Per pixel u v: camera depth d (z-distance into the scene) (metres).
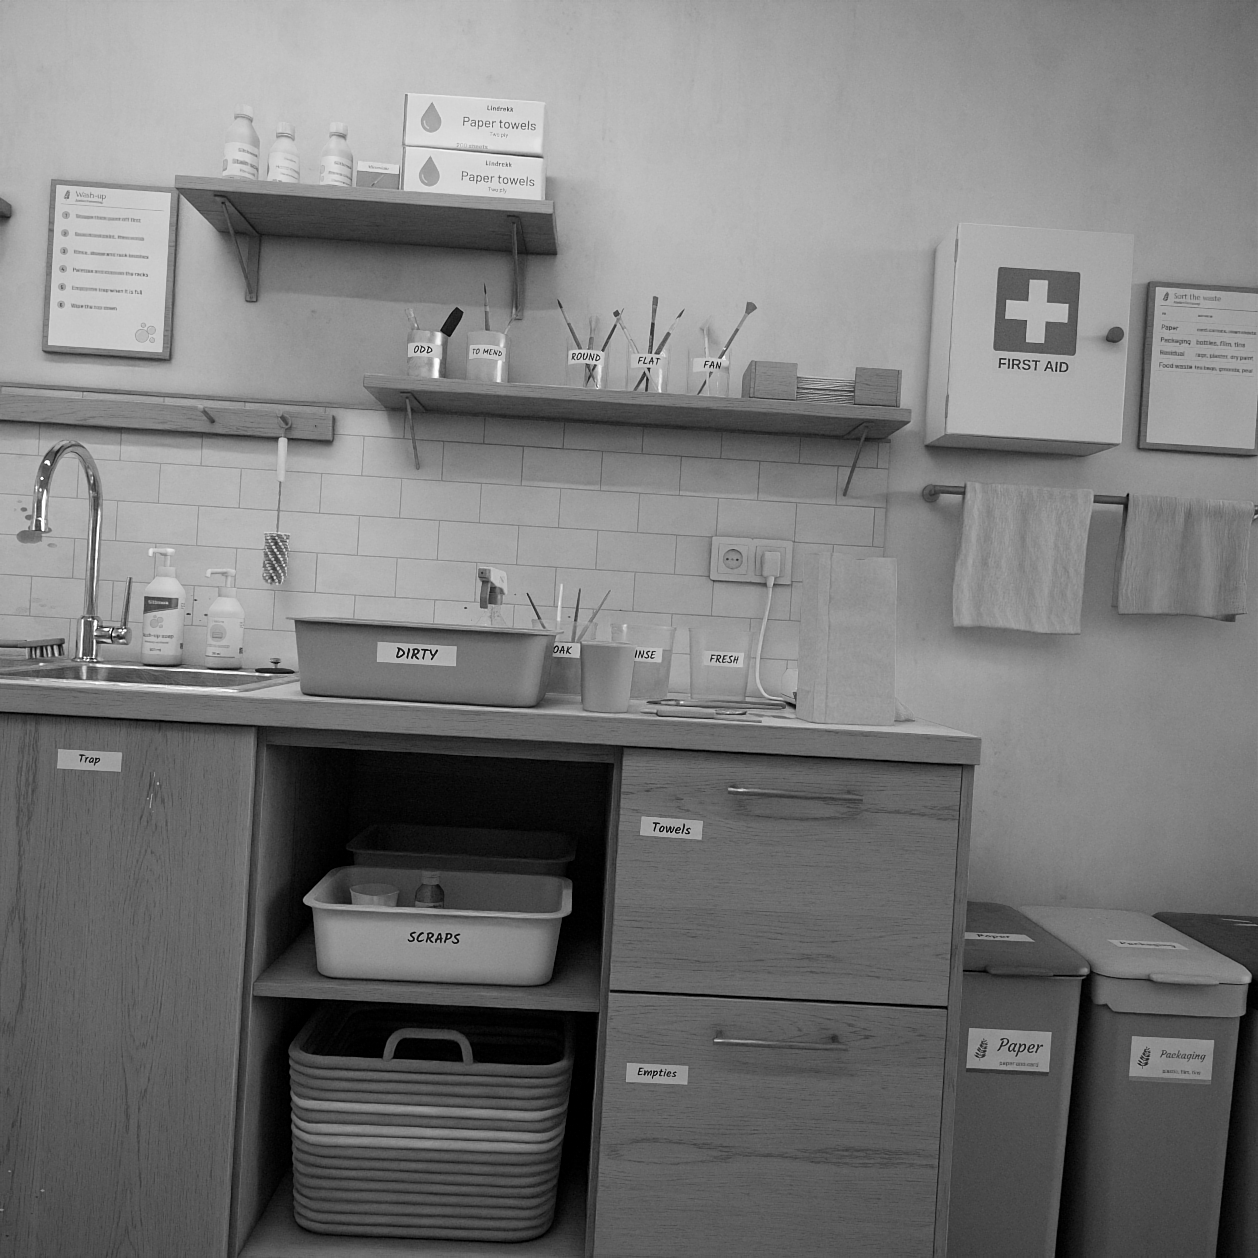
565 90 2.160
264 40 2.143
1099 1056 1.794
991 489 2.108
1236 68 2.197
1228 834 2.209
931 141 2.181
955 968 1.584
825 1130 1.580
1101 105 2.190
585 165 2.162
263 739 1.574
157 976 1.552
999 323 2.043
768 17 2.170
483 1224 1.649
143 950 1.551
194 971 1.553
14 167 2.131
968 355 2.042
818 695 1.644
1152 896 2.205
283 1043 1.765
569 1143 1.983
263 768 1.574
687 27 2.166
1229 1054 1.788
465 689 1.594
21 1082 1.548
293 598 2.144
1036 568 2.104
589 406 2.012
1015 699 2.194
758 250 2.173
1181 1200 1.793
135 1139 1.553
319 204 1.961
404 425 2.147
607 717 1.552
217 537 2.139
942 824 1.581
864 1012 1.580
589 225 2.163
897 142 2.179
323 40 2.146
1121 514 2.198
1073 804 2.199
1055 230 2.045
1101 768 2.200
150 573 2.136
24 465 2.128
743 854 1.574
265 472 2.141
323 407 2.143
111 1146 1.552
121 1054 1.551
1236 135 2.198
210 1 2.139
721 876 1.573
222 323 2.145
